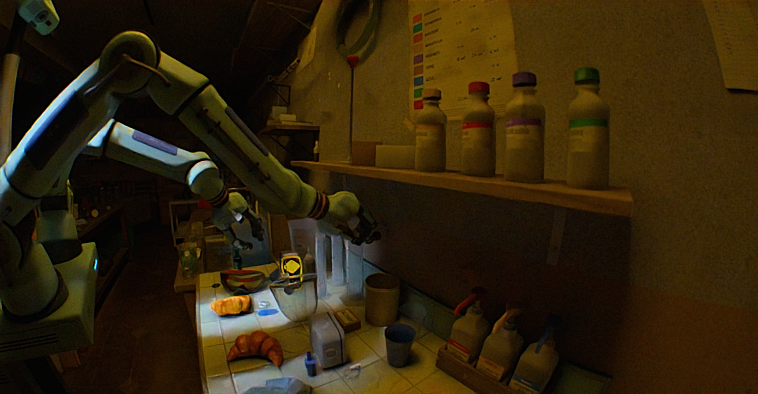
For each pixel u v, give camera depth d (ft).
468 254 1.693
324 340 1.436
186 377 3.217
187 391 2.899
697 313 0.450
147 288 5.834
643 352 0.650
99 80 0.675
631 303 0.778
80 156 9.498
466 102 1.642
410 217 2.176
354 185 2.899
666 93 0.630
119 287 5.360
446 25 1.695
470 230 1.679
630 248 0.825
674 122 0.618
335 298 2.475
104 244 5.698
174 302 5.564
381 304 1.979
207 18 5.652
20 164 0.446
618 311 0.831
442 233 1.889
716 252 0.424
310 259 2.806
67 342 0.625
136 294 5.342
